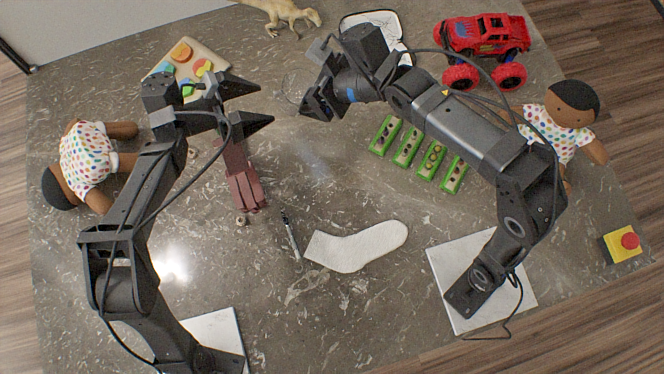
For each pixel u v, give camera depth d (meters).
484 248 0.756
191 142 1.073
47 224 1.009
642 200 1.762
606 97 1.938
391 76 0.674
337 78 0.763
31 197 1.035
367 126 1.075
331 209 1.006
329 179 1.031
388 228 0.980
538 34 1.162
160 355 0.719
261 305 0.936
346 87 0.751
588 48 2.035
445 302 0.917
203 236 0.991
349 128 1.074
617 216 0.980
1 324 1.643
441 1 1.206
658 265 1.662
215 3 1.195
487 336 1.600
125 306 0.558
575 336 1.584
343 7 1.204
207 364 0.840
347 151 1.054
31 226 1.008
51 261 0.977
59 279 0.962
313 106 0.783
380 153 1.036
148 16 1.157
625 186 1.786
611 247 0.909
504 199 0.561
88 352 0.904
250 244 0.983
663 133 1.869
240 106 1.104
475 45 0.989
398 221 0.987
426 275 0.949
